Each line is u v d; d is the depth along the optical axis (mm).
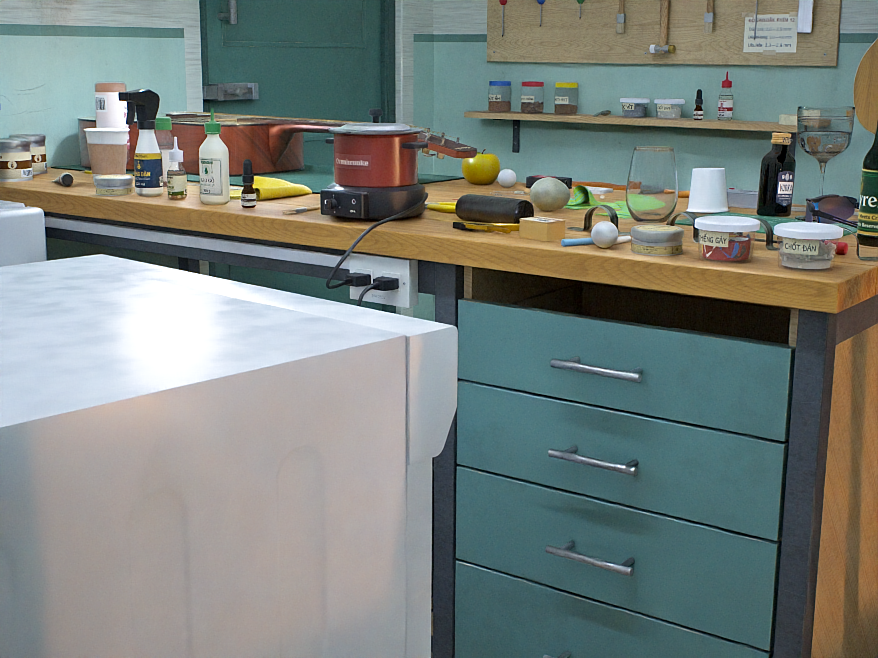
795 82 3375
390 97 3957
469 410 1933
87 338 1134
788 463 1633
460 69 4017
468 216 2017
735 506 1689
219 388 1007
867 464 1940
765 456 1650
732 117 3499
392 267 1947
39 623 916
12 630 904
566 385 1818
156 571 993
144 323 1198
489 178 2575
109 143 2495
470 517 1969
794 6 3324
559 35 3761
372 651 1197
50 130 2923
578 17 3712
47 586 916
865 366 1861
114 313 1242
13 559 893
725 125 3373
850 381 1812
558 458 1798
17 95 2839
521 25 3834
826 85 3327
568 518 1857
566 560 1873
